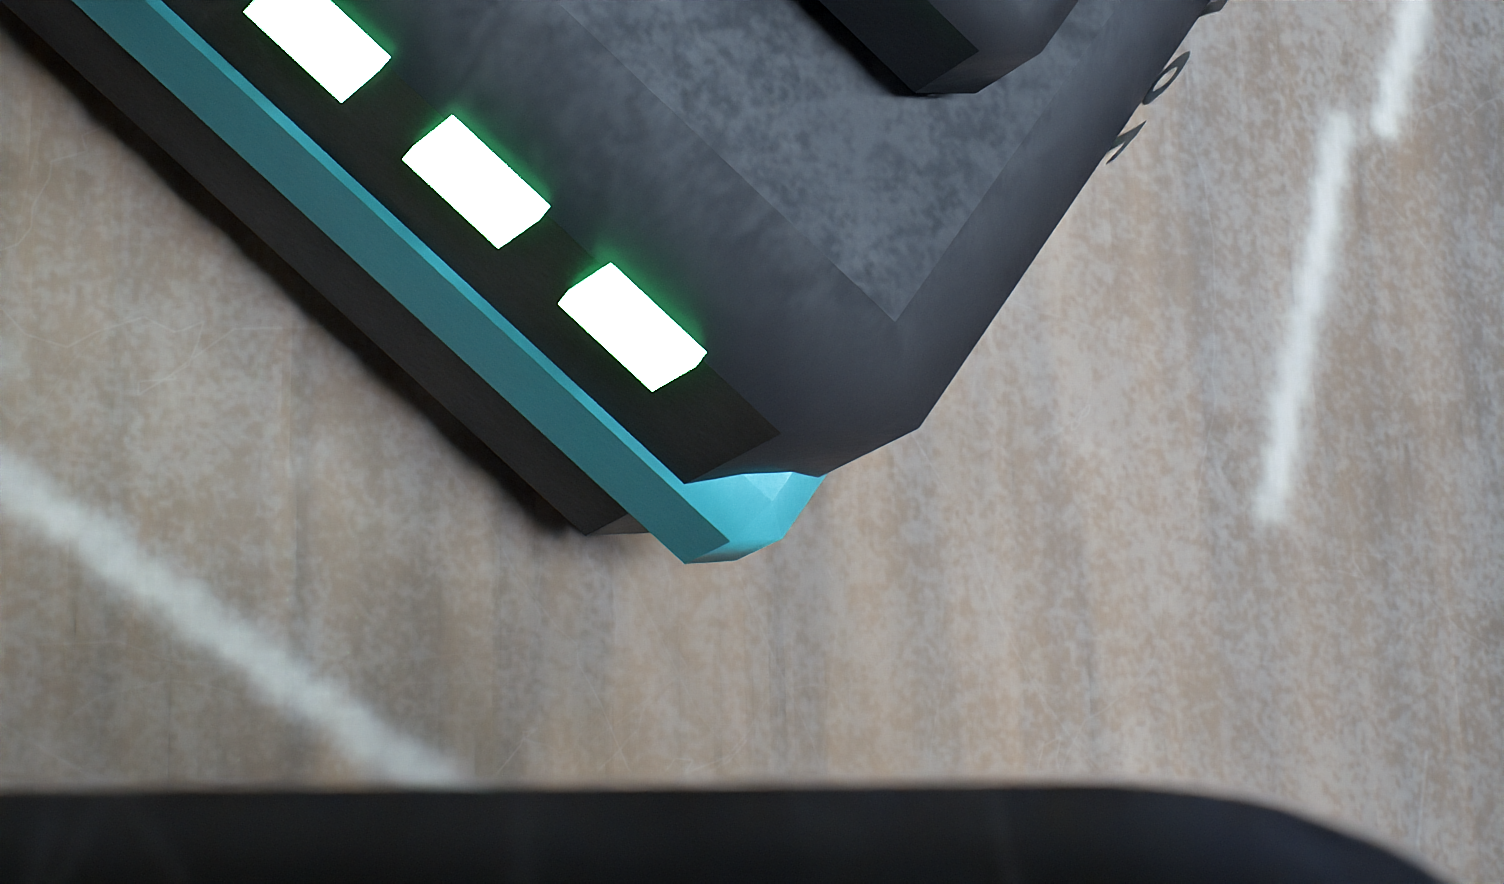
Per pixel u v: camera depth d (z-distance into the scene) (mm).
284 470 239
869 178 219
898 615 259
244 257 242
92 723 226
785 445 222
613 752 244
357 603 238
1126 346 277
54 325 234
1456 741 281
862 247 217
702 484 228
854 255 216
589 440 230
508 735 241
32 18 231
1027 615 265
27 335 233
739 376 217
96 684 227
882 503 262
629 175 214
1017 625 264
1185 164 286
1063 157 232
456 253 223
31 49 240
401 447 244
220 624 233
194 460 236
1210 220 286
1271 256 288
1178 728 268
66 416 232
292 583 236
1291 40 297
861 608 258
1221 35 293
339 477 241
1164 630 270
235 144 228
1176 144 287
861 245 217
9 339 232
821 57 220
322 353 243
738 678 251
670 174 214
